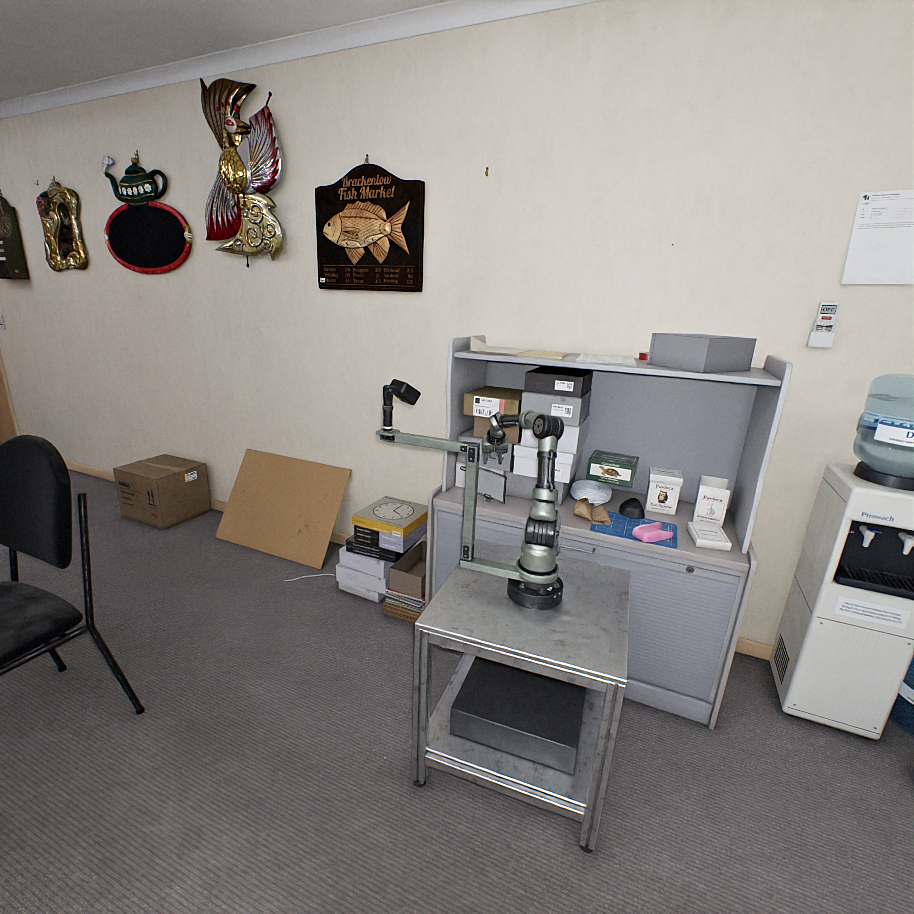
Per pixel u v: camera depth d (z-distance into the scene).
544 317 2.173
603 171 1.930
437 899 1.232
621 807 1.484
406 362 2.516
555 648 1.264
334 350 2.679
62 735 1.638
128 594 2.423
